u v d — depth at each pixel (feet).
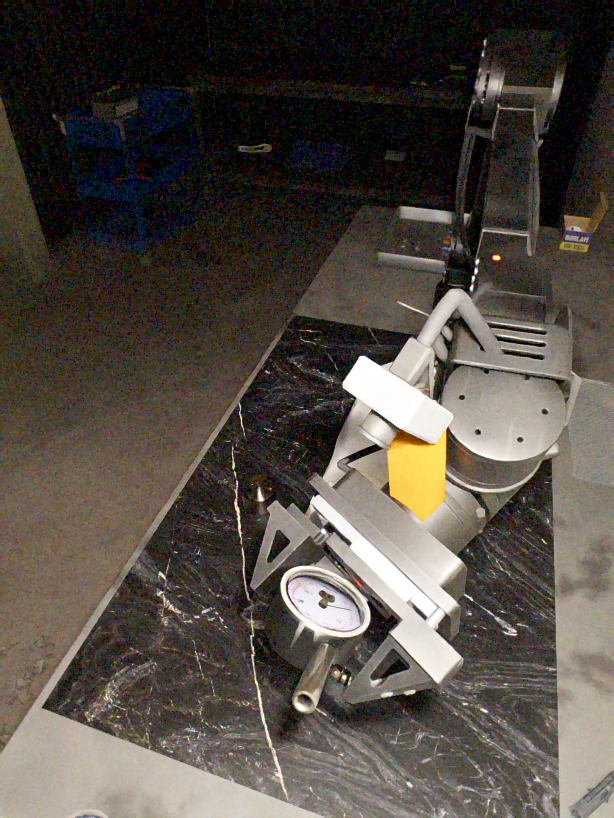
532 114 1.727
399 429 0.775
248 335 8.548
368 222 4.780
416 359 0.766
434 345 1.002
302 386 3.014
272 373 3.104
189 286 9.752
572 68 11.604
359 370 0.757
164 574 2.120
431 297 3.778
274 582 1.084
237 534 2.264
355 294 3.808
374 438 0.761
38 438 6.778
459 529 0.991
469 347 0.878
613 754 1.656
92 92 10.078
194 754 1.650
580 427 2.769
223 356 8.116
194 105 11.738
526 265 1.226
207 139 14.428
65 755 1.652
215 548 2.212
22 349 8.249
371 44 12.611
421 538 0.946
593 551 2.209
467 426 0.851
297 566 1.117
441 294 3.463
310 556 1.133
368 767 1.625
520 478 0.919
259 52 12.963
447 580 0.906
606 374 3.112
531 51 1.881
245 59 12.770
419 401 0.699
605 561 2.174
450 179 12.150
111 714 1.735
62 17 9.041
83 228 10.601
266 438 2.700
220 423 2.791
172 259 10.575
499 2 11.481
